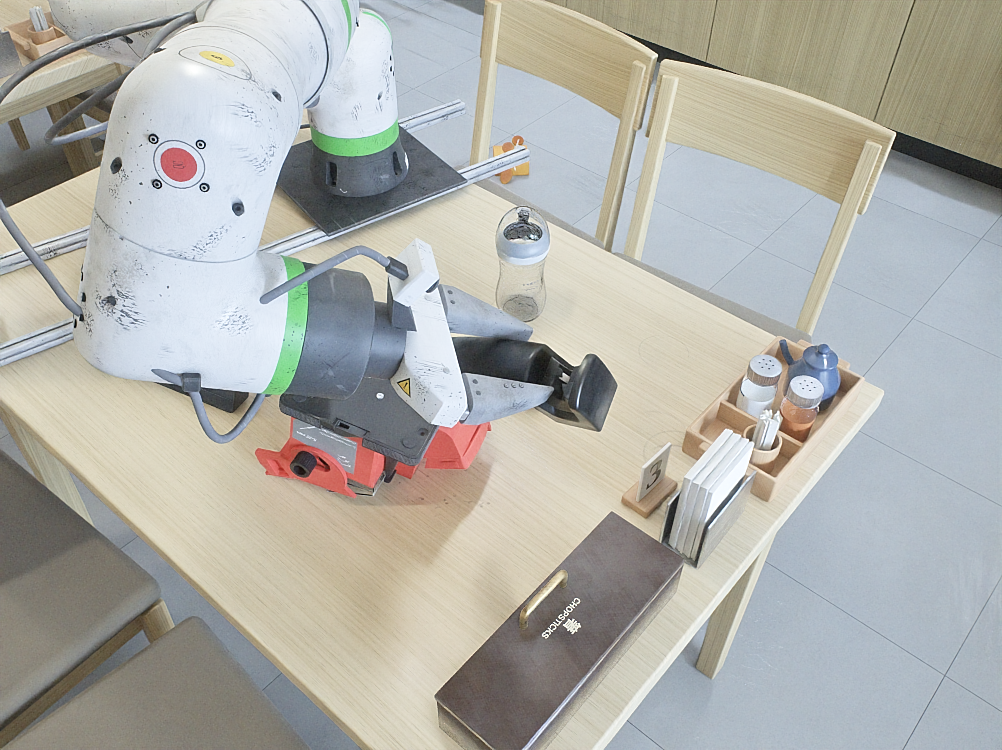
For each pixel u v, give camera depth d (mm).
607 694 888
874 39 2714
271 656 922
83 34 910
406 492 1057
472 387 718
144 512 1034
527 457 1095
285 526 1022
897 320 2364
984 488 1984
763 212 2694
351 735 873
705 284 2459
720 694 1649
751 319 1697
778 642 1722
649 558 925
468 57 3361
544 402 794
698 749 1579
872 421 2117
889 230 2636
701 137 1678
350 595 961
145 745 1133
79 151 2495
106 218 573
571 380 773
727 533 1021
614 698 885
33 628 1243
